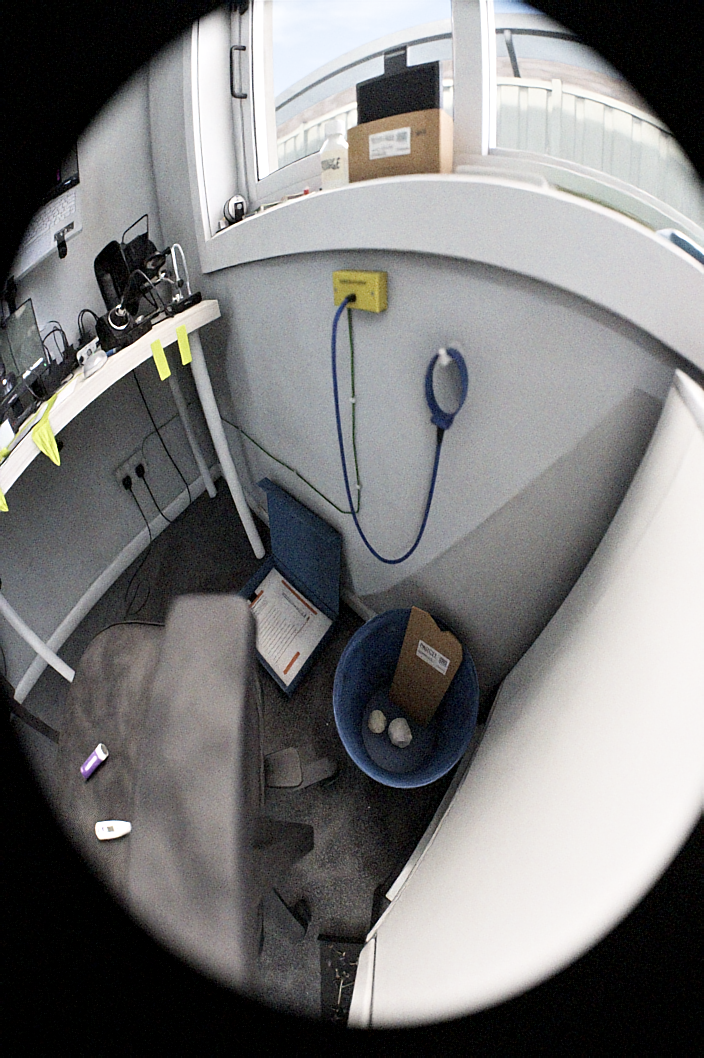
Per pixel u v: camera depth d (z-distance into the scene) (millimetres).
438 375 329
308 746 617
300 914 317
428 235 233
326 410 507
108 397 707
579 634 211
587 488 258
